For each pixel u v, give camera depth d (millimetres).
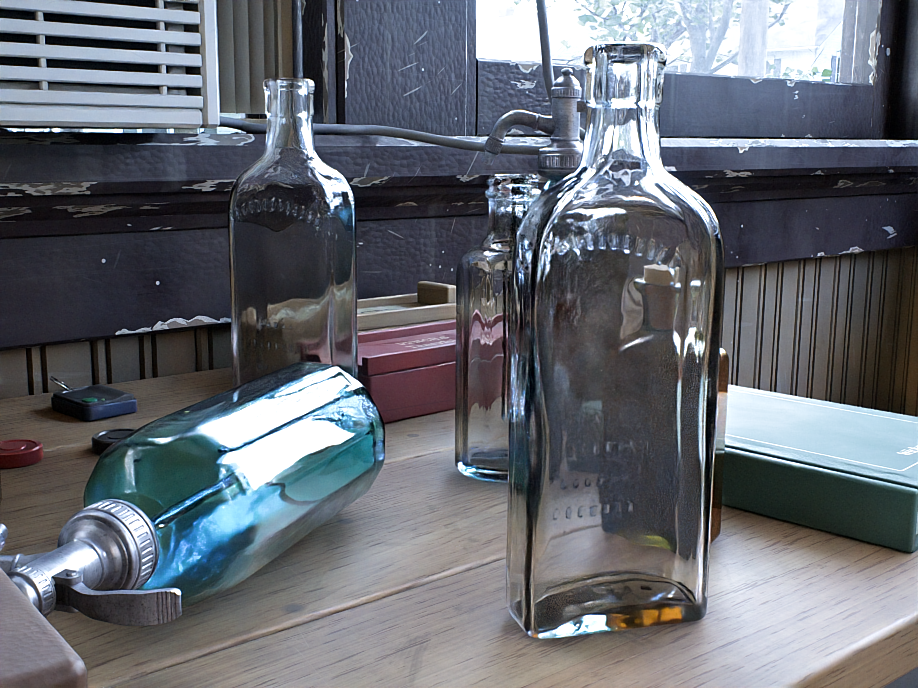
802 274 1399
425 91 969
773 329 1374
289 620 417
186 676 373
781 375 1401
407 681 370
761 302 1350
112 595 339
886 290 1539
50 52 625
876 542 497
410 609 427
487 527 517
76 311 775
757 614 425
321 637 402
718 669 380
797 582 456
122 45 665
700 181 1168
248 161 799
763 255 1304
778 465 525
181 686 366
